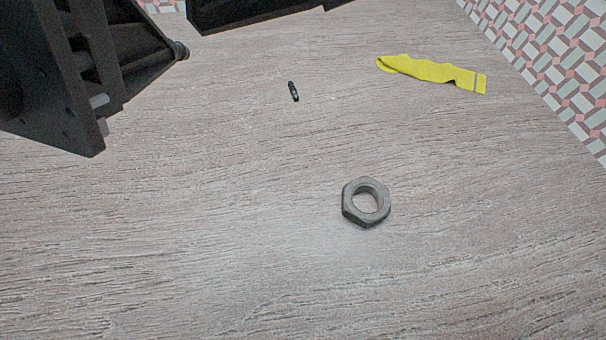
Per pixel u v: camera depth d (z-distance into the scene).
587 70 0.527
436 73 0.653
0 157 0.507
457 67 0.672
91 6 0.106
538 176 0.510
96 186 0.479
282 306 0.386
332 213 0.462
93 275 0.402
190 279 0.402
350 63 0.671
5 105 0.093
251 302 0.388
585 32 0.521
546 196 0.488
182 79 0.628
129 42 0.153
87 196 0.469
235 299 0.389
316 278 0.407
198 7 0.127
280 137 0.545
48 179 0.485
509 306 0.392
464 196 0.484
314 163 0.514
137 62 0.155
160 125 0.555
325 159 0.520
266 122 0.565
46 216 0.448
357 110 0.589
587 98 0.534
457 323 0.379
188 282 0.400
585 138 0.548
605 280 0.414
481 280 0.410
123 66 0.147
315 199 0.475
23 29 0.080
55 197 0.467
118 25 0.137
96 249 0.422
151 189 0.478
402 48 0.708
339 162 0.517
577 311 0.390
